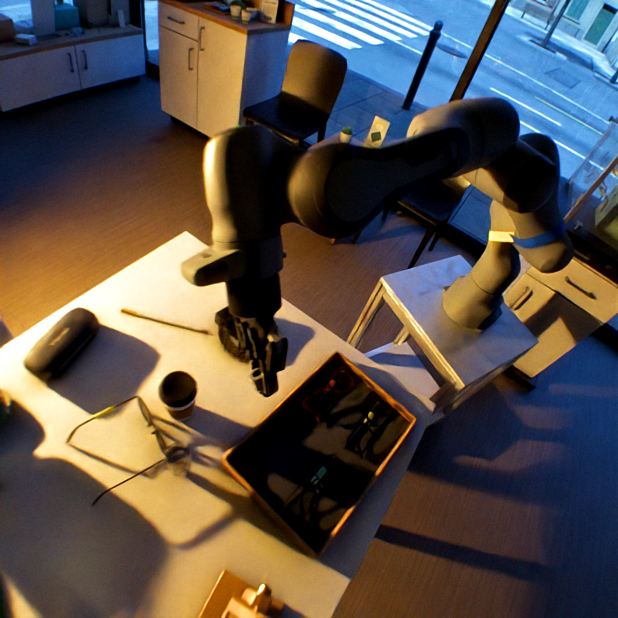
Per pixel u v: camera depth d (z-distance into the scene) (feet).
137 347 2.456
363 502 2.171
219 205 1.367
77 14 8.230
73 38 7.945
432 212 6.264
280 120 7.216
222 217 1.395
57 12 7.834
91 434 2.043
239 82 7.084
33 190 6.490
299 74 7.477
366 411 2.534
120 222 6.483
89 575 1.630
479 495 4.861
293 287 6.465
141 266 2.892
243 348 1.822
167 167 7.821
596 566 4.521
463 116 1.557
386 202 1.320
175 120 9.043
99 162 7.428
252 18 6.696
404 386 2.765
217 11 6.616
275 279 1.547
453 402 4.862
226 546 1.865
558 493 5.124
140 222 6.596
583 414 6.202
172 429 2.180
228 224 1.395
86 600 1.562
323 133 7.740
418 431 2.555
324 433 2.366
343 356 2.697
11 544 1.611
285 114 7.474
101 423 2.096
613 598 4.272
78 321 2.303
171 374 2.025
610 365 7.216
